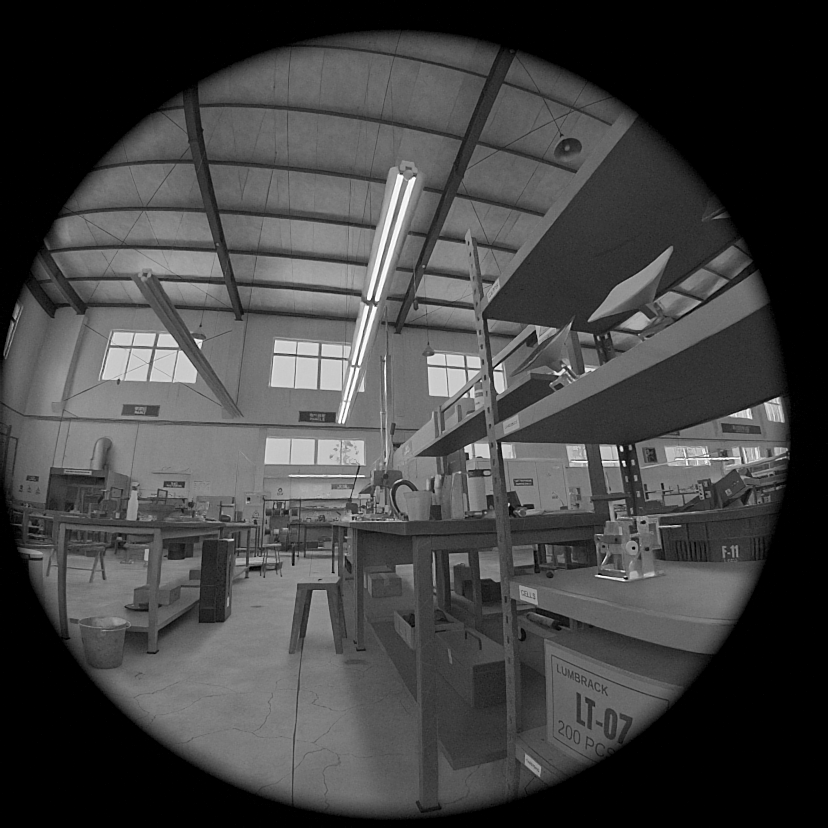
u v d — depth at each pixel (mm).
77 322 10929
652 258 786
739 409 697
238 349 11996
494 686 1139
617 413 718
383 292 2758
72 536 9114
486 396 983
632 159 533
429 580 948
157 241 9223
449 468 2925
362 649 2161
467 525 984
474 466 9203
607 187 602
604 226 701
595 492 1165
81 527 2001
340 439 12275
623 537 699
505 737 915
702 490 4532
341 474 11196
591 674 610
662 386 564
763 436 17876
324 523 8697
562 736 648
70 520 1968
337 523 3902
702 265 782
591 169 572
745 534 824
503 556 877
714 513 929
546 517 1045
